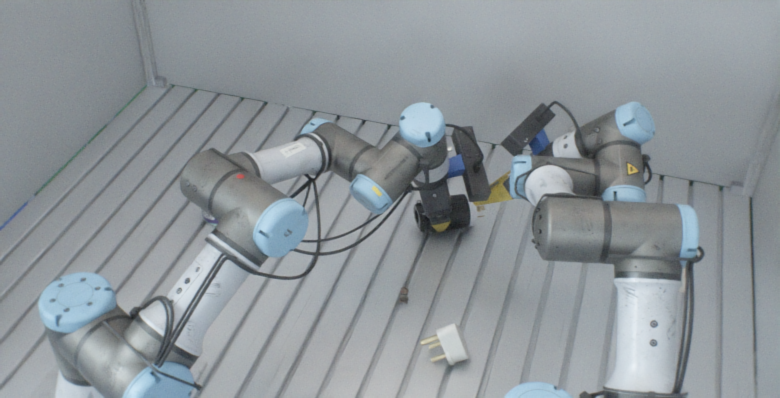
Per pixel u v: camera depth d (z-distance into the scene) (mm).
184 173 1095
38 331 1298
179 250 1445
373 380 1237
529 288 1389
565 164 1180
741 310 1360
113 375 993
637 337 958
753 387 1240
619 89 1551
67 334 1044
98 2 1621
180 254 1447
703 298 1379
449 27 1574
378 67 1673
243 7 1680
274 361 1261
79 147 1659
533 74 1583
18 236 1464
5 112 1433
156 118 1752
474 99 1654
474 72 1617
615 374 974
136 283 1382
